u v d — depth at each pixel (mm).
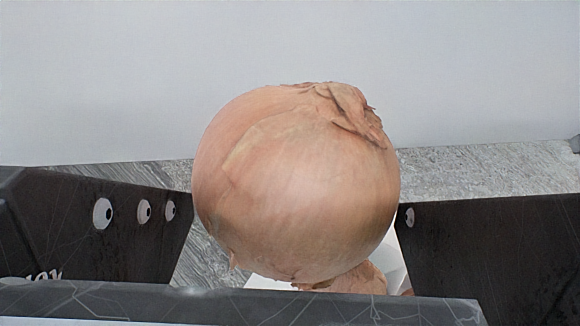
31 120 355
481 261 79
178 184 445
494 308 74
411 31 276
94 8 239
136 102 338
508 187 453
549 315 59
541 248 61
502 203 72
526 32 286
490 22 273
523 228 66
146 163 453
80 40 264
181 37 267
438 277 101
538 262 61
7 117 348
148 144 415
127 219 87
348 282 325
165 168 452
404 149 467
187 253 417
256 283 276
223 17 252
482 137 455
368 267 340
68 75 298
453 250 93
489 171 460
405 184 451
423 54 302
